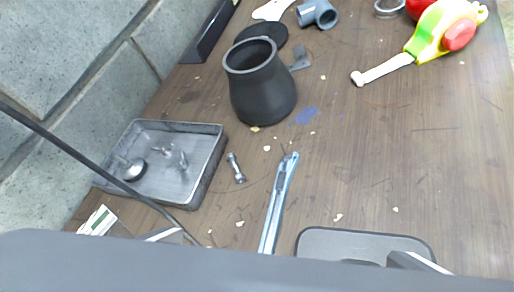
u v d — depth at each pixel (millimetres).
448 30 346
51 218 378
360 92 384
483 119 311
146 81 508
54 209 381
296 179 333
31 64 340
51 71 361
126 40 467
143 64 499
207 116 444
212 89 482
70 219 403
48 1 350
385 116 350
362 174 313
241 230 315
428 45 364
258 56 391
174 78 535
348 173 319
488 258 237
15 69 326
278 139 377
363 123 353
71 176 398
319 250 222
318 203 308
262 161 363
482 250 242
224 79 489
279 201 313
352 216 289
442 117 327
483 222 254
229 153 370
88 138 416
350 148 337
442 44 360
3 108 196
